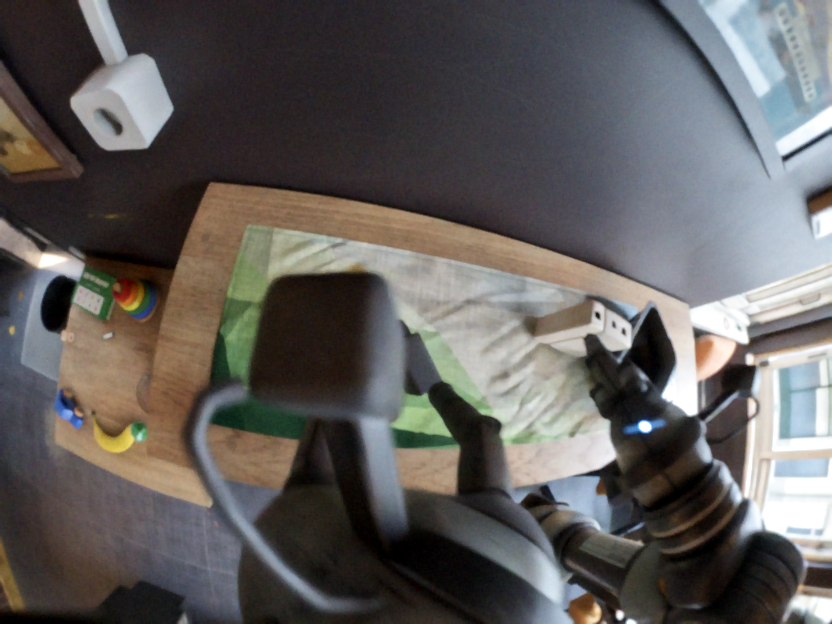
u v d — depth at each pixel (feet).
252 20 0.374
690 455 0.296
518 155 0.797
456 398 0.513
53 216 0.979
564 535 0.659
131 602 1.193
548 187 0.918
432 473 0.904
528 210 1.076
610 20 0.309
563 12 0.333
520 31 0.407
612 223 1.041
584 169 0.789
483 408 1.014
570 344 1.066
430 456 0.919
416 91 0.614
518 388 1.075
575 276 1.332
